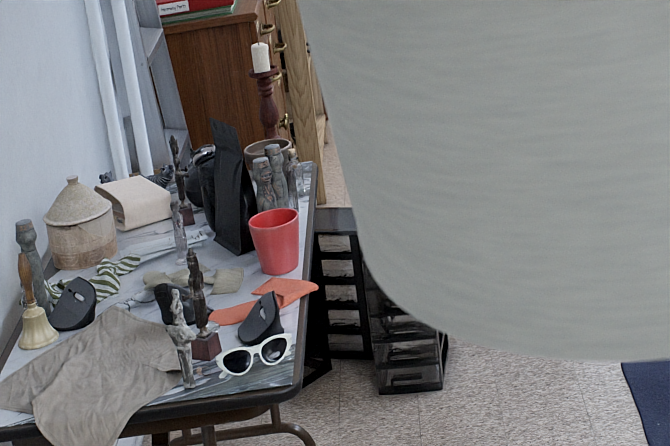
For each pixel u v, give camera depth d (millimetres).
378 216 858
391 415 4161
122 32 4170
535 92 716
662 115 695
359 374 4432
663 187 709
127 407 2585
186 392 2604
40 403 2598
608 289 744
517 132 732
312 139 5806
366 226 892
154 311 2969
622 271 736
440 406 4163
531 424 3985
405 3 744
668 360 4178
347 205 5820
